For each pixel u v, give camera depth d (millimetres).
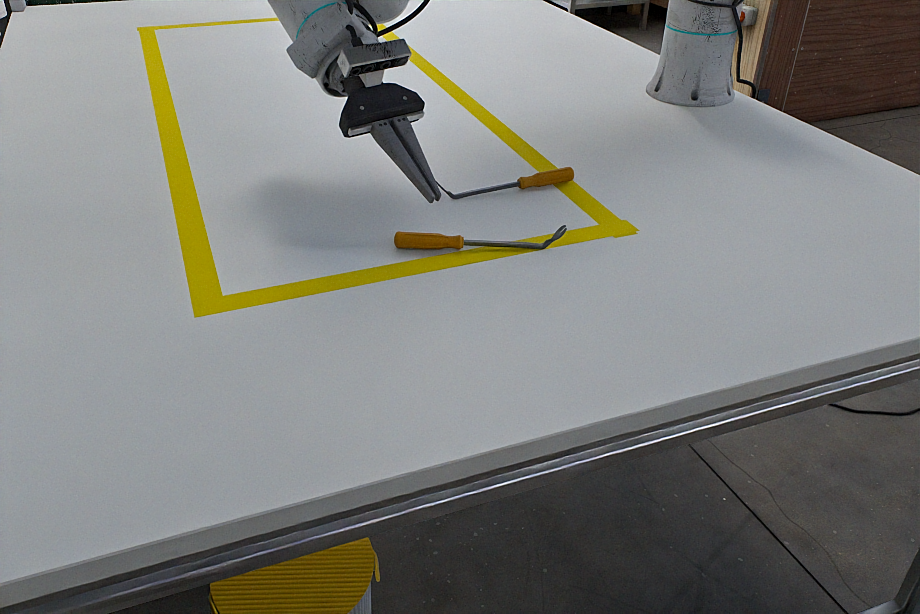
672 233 1003
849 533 1691
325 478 639
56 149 1214
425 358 776
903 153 3484
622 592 1559
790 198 1092
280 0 1050
